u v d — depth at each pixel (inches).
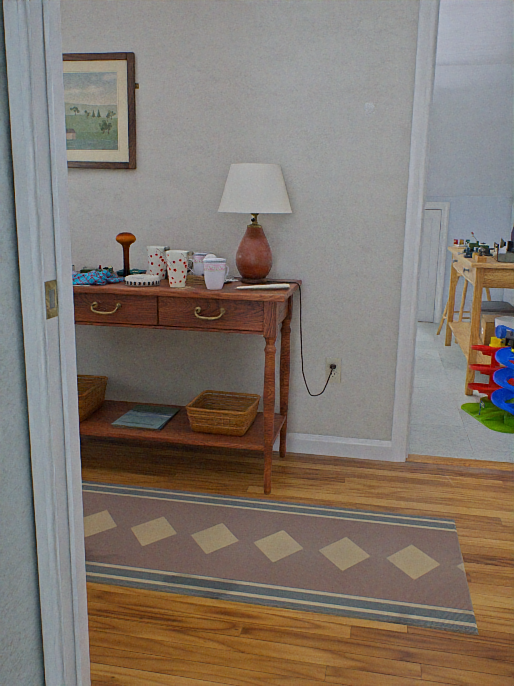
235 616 70.21
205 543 84.82
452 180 227.66
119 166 111.37
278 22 102.35
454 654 64.85
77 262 117.51
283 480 104.64
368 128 103.00
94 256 116.62
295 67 103.24
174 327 96.55
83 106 110.72
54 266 43.24
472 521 92.13
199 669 62.20
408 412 111.29
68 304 44.57
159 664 62.78
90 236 115.98
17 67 38.96
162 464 110.15
